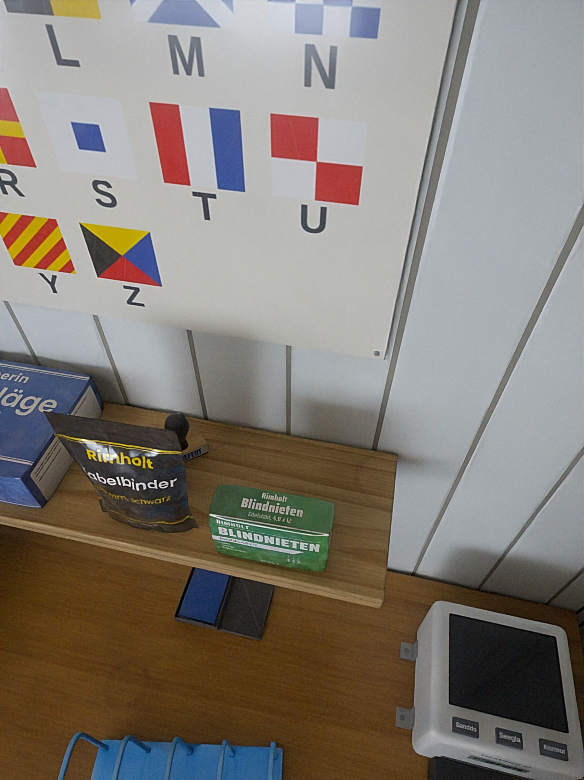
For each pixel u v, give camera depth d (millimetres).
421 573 850
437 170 366
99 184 421
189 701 717
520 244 392
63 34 342
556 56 302
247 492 479
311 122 349
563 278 405
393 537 779
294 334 498
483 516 682
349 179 373
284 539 467
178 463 453
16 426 554
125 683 732
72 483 579
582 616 812
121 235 455
